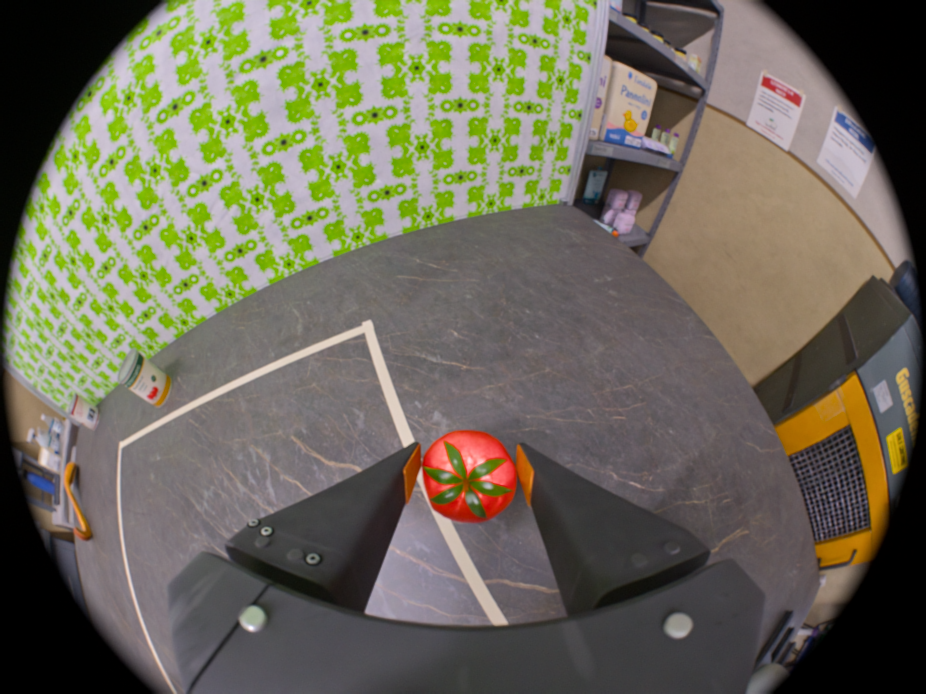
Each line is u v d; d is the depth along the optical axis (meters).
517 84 0.317
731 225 0.663
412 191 0.443
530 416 0.298
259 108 0.191
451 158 0.416
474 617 0.172
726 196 0.620
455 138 0.384
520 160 0.470
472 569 0.204
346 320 0.380
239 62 0.110
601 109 0.483
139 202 0.149
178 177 0.181
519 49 0.251
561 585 0.056
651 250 1.177
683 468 0.245
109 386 0.262
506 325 0.373
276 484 0.241
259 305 0.407
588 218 0.574
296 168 0.304
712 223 0.755
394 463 0.113
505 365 0.336
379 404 0.306
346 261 0.464
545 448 0.276
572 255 0.474
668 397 0.304
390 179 0.404
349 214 0.422
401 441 0.281
